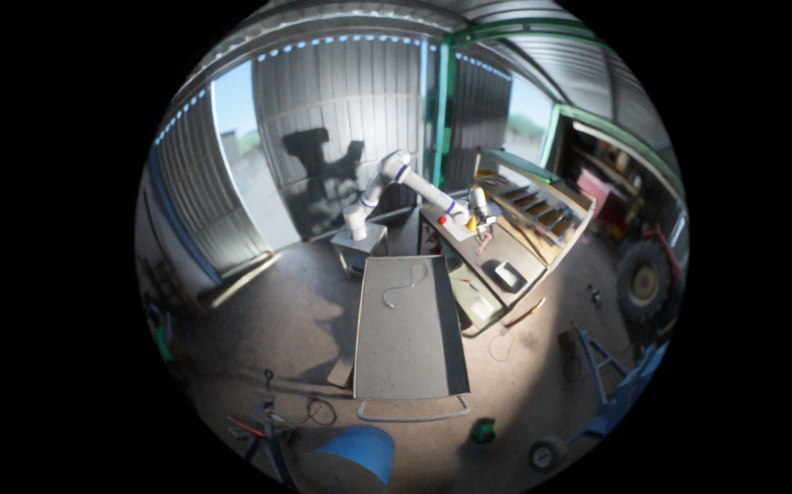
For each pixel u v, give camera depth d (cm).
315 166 176.9
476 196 105.5
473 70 167.5
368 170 216.4
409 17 68.9
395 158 95.1
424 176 274.6
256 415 30.1
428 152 246.1
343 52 93.2
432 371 65.1
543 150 411.4
